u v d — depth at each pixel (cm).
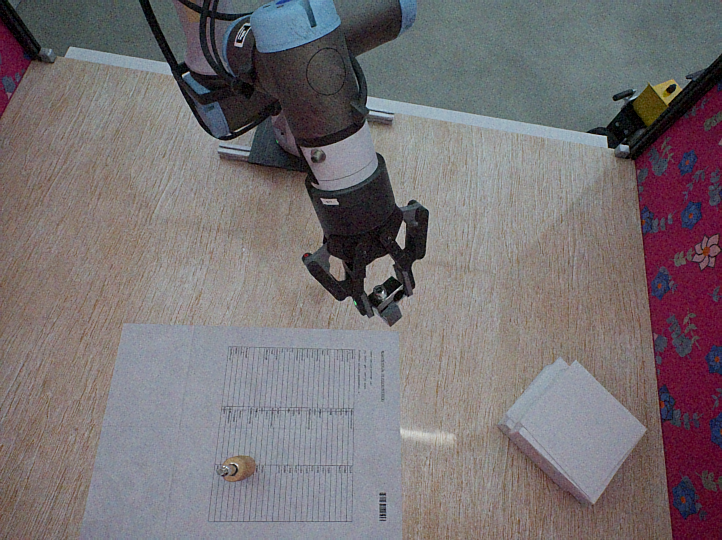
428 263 76.8
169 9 195.4
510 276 77.2
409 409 67.9
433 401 68.6
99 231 74.1
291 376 68.3
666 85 155.5
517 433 61.7
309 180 41.4
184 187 78.3
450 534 62.4
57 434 62.9
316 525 61.4
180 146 81.2
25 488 60.3
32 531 58.6
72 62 85.9
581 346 73.7
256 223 76.9
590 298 76.9
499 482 65.3
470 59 199.1
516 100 192.7
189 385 66.6
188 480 62.1
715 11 223.7
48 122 80.7
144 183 77.9
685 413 65.7
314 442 65.2
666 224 76.2
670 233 74.8
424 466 65.2
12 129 79.6
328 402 67.3
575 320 75.3
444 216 80.4
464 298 75.1
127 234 74.3
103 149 79.7
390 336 71.7
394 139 85.5
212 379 67.2
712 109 69.8
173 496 61.3
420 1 209.5
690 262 69.4
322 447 65.0
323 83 33.1
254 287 72.8
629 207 84.2
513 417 65.2
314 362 69.3
